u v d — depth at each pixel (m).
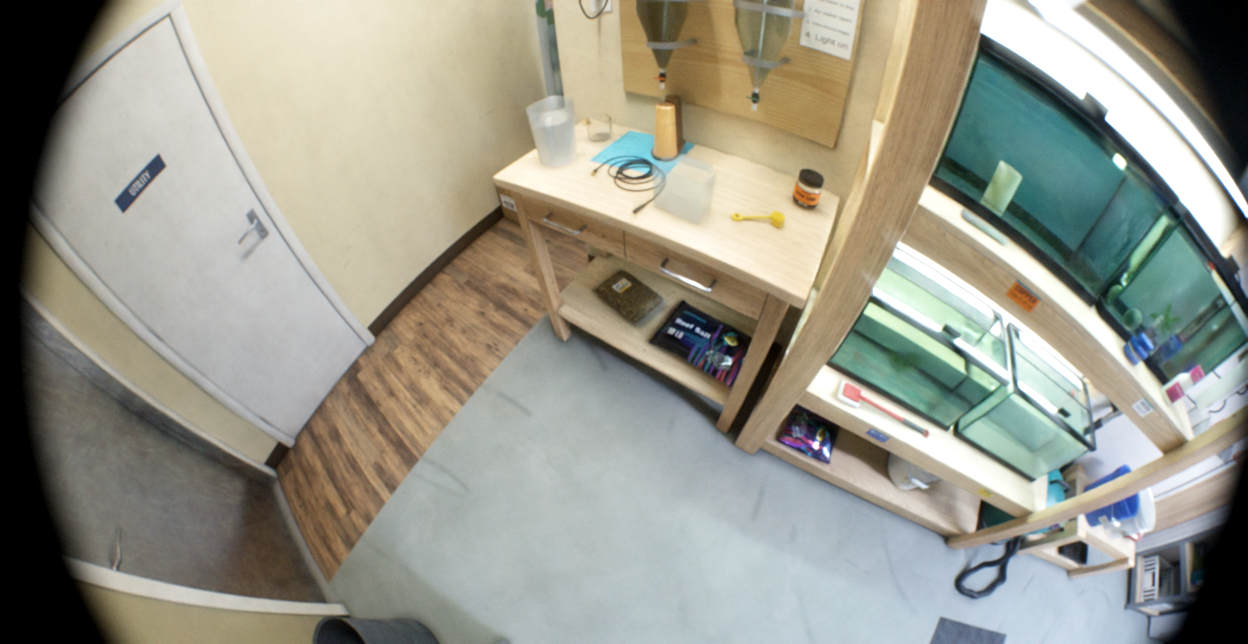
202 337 0.687
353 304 1.495
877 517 1.097
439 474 1.282
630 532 1.169
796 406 1.287
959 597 0.765
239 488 0.812
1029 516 0.548
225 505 0.641
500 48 1.507
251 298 0.910
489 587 1.015
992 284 0.394
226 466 0.807
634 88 0.994
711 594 1.009
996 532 0.677
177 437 0.537
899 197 0.409
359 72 0.942
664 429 1.409
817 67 0.647
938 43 0.219
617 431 1.409
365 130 1.139
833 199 0.879
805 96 0.728
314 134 0.915
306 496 1.119
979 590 0.746
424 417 1.436
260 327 0.990
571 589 1.033
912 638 0.724
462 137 1.664
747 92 0.815
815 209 0.846
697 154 1.005
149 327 0.414
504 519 1.188
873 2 0.438
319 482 1.179
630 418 1.441
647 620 0.960
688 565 1.084
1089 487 0.501
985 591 0.714
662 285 1.553
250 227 0.781
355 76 0.937
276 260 0.987
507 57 1.585
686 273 0.872
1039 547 0.633
